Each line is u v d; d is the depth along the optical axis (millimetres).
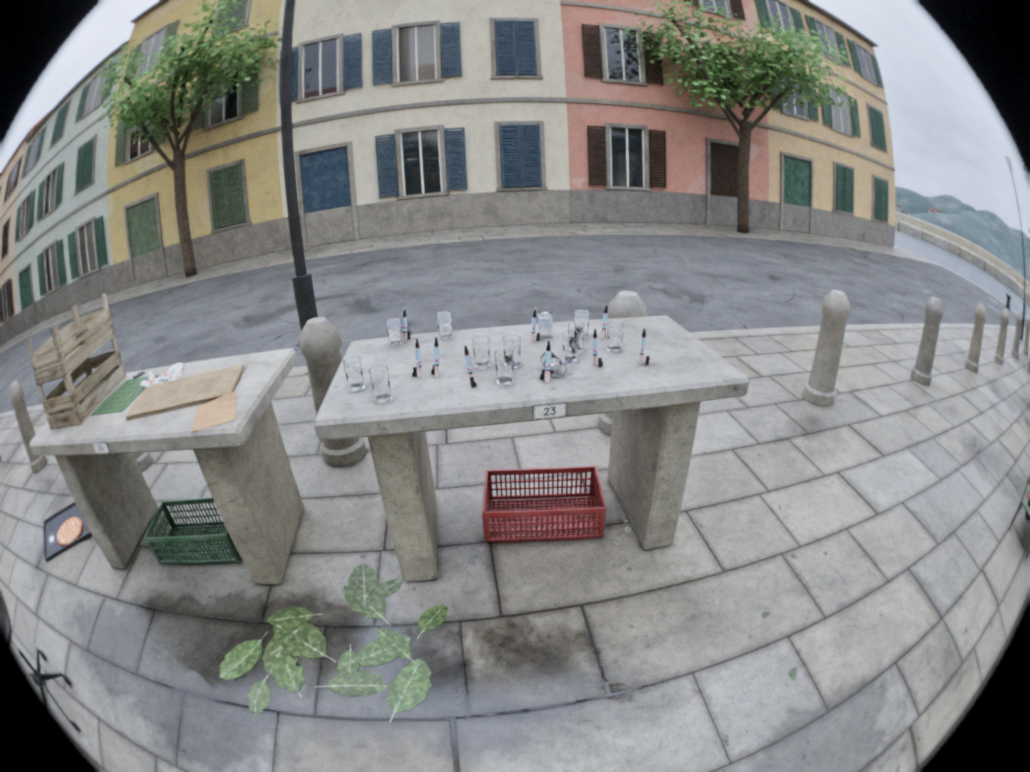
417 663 1401
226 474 1436
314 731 1103
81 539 1687
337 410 1373
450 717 1207
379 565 1834
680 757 993
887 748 609
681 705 1175
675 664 1330
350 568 1812
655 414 1646
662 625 1492
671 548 1844
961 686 525
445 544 1950
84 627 1154
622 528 1985
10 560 1162
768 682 1171
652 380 1467
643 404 1428
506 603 1650
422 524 1621
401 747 1092
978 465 1840
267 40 8241
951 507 1628
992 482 1623
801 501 1992
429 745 1106
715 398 1459
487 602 1657
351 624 1545
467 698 1276
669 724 1117
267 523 1679
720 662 1300
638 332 1867
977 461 1880
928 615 1108
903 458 2141
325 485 2335
